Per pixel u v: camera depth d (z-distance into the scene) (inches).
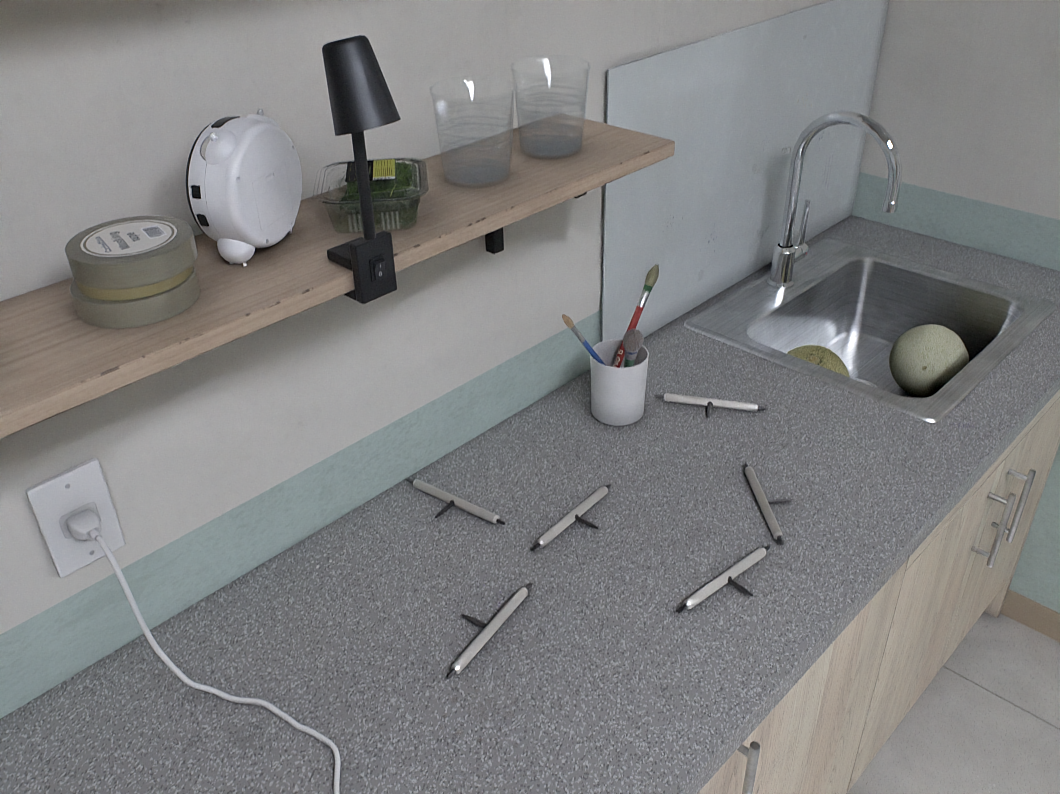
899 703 71.66
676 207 64.54
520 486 53.83
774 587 46.64
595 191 58.17
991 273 75.21
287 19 39.14
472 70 47.42
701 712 40.49
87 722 40.82
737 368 64.03
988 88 73.71
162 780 38.33
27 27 32.30
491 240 51.81
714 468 54.80
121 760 39.17
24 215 34.46
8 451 37.27
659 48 57.58
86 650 43.38
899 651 64.84
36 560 39.88
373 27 42.30
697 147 63.72
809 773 58.80
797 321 74.28
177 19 35.87
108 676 42.93
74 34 33.45
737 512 51.47
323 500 50.91
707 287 71.61
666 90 58.91
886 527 50.15
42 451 38.30
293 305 34.58
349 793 37.63
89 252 32.23
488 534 50.44
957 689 84.72
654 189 61.88
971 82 74.40
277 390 45.89
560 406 60.64
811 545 49.12
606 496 52.89
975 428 57.52
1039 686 84.78
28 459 37.99
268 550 49.33
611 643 43.86
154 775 38.53
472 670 42.71
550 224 56.21
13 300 34.65
